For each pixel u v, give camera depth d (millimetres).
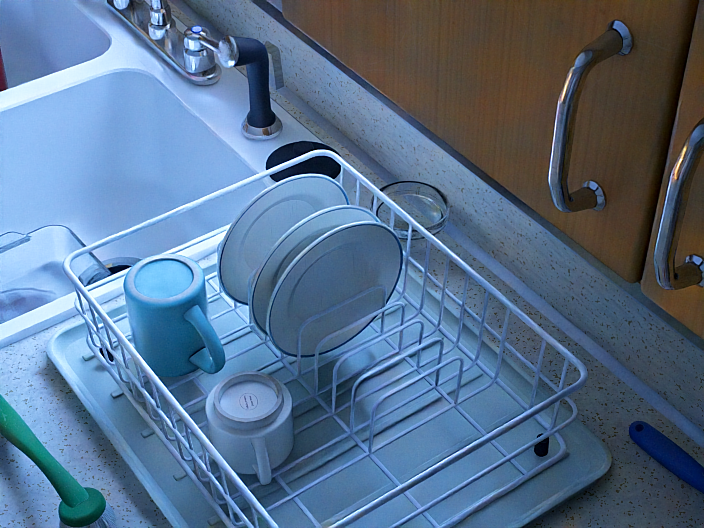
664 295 635
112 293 1336
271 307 1137
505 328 1160
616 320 1226
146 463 1162
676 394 1194
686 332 1149
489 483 1142
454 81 716
